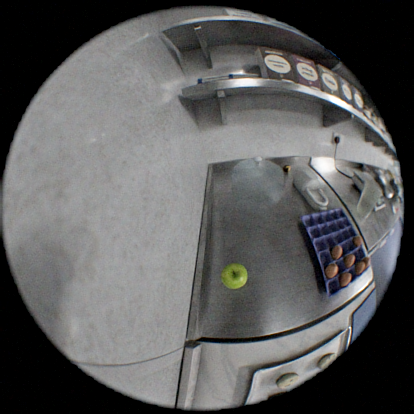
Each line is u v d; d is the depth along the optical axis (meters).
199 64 0.349
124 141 0.121
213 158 0.747
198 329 0.207
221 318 0.245
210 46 0.249
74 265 0.054
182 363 0.127
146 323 0.107
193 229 0.350
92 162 0.080
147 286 0.134
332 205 0.372
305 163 0.632
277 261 0.319
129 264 0.116
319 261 0.241
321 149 0.543
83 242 0.068
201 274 0.300
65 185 0.055
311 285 0.222
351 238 0.216
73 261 0.054
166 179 0.226
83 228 0.070
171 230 0.226
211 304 0.282
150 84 0.155
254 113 0.520
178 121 0.305
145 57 0.109
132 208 0.135
